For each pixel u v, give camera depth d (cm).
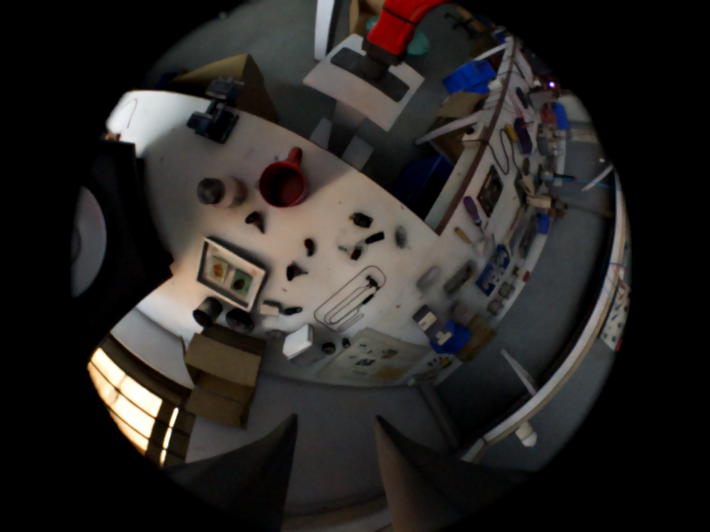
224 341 36.0
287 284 39.5
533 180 44.3
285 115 76.6
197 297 34.5
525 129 28.9
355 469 29.5
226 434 23.0
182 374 28.7
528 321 54.4
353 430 46.7
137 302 13.7
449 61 63.0
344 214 35.6
